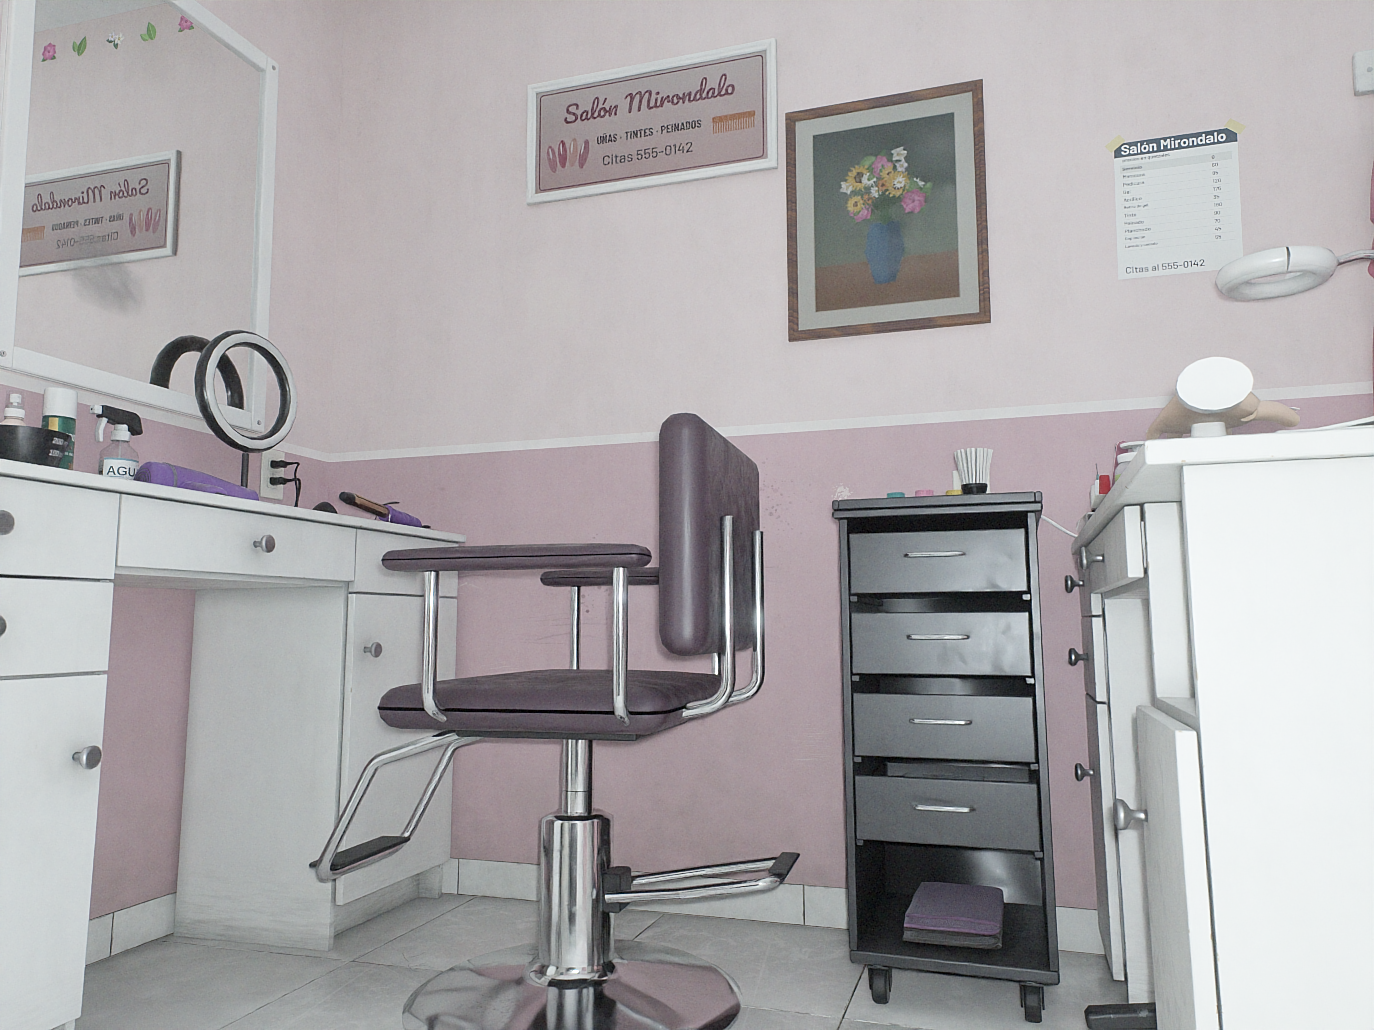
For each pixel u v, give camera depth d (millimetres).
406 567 1426
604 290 2316
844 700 1616
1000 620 1547
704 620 1408
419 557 1416
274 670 1982
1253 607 819
